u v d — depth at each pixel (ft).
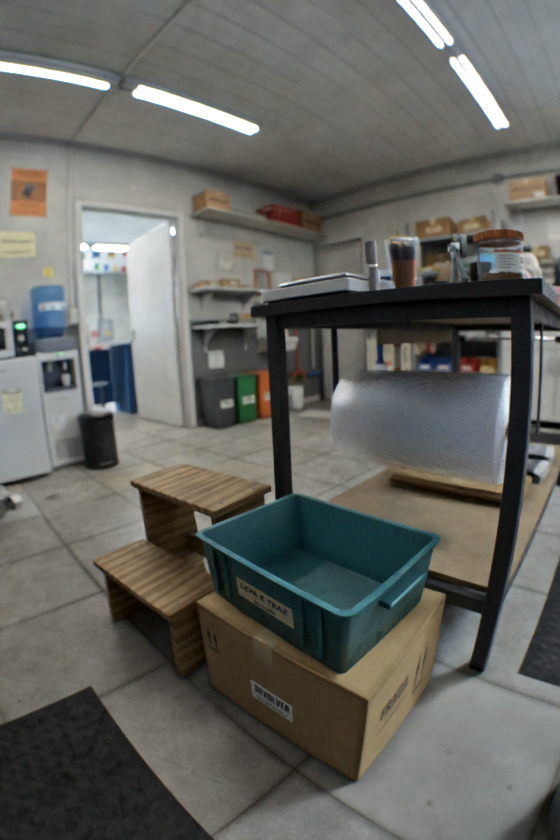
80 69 5.709
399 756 1.959
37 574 4.279
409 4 4.432
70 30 4.604
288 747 2.131
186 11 4.730
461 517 3.805
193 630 2.887
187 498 3.198
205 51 5.960
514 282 1.984
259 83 7.266
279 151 10.930
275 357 3.631
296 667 1.962
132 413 16.437
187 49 5.828
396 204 13.153
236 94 7.669
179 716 2.406
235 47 5.917
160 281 12.572
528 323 2.057
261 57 6.300
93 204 9.582
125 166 10.055
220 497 3.196
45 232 8.833
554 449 5.698
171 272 12.069
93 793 1.679
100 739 2.120
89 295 26.613
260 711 2.323
